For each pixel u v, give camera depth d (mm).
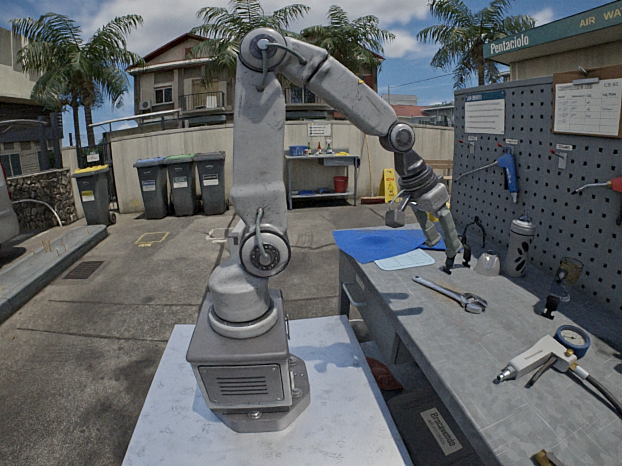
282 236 407
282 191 394
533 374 311
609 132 386
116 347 1406
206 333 421
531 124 621
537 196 634
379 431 422
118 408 981
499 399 286
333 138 5010
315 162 5082
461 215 1018
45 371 1069
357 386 542
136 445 354
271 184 390
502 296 537
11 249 2791
